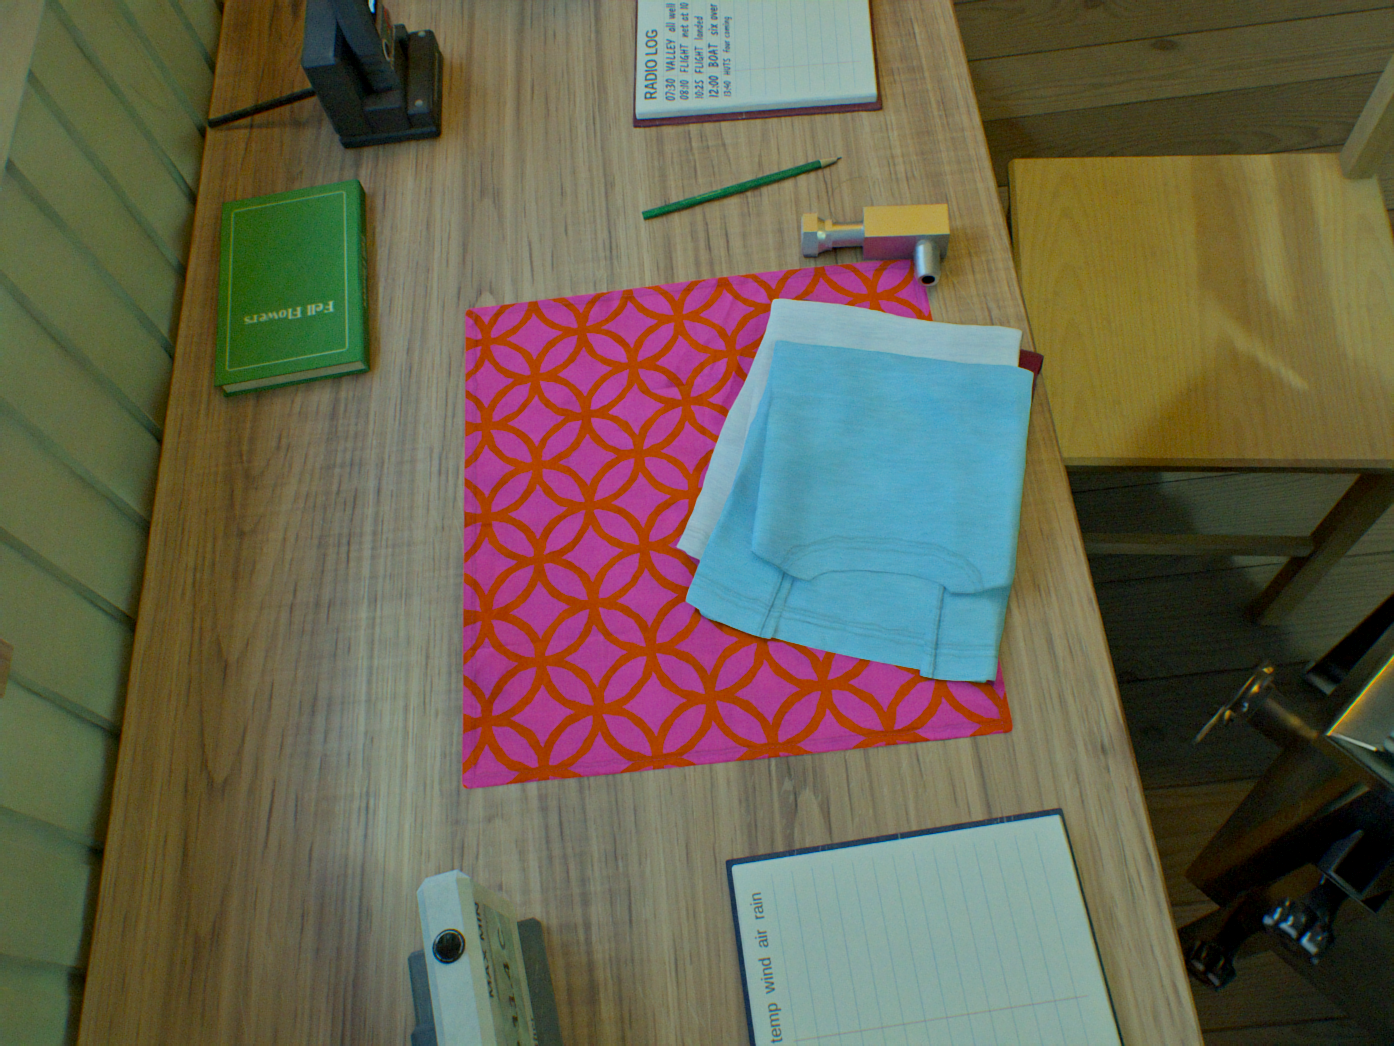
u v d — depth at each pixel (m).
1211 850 0.928
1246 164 1.329
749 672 0.820
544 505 0.890
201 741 0.833
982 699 0.798
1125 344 1.241
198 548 0.900
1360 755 0.625
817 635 0.825
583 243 0.997
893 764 0.785
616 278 0.978
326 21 0.994
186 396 0.963
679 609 0.845
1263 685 1.141
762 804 0.781
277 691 0.844
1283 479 1.655
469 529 0.887
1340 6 2.025
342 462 0.923
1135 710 1.532
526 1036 0.685
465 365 0.952
